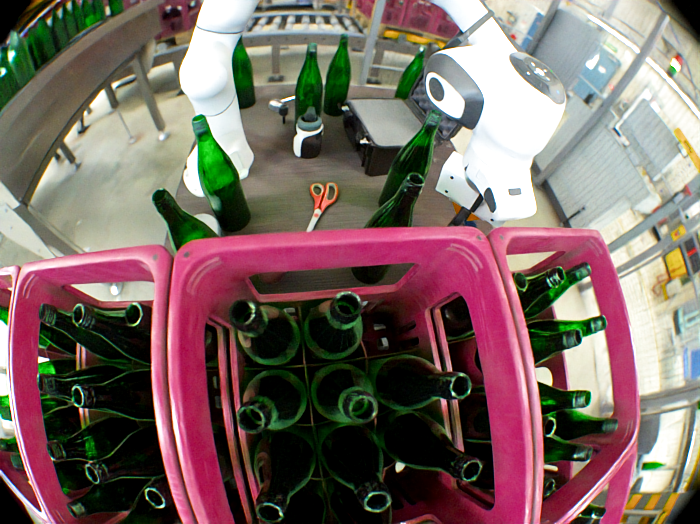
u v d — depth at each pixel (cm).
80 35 27.5
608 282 28.8
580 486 14.9
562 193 172.7
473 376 42.5
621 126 91.8
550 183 184.6
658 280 201.6
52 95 26.8
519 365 19.1
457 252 25.5
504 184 27.4
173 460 11.9
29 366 11.3
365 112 66.7
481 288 24.5
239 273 24.3
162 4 91.1
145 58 91.5
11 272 11.9
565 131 152.6
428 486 32.1
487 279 23.5
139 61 86.9
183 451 12.4
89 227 112.0
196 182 59.9
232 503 29.1
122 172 133.2
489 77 18.8
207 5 24.3
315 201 64.9
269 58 221.5
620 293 26.2
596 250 31.1
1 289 13.9
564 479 27.7
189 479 11.4
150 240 117.9
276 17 185.5
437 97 25.8
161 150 145.6
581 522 62.2
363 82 192.7
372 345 51.6
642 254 94.1
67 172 124.7
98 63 43.7
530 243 28.1
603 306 29.7
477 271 25.0
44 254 49.0
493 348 22.4
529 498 13.2
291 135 75.8
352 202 67.7
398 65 251.0
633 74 59.9
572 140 140.1
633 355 21.9
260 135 74.2
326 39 166.4
